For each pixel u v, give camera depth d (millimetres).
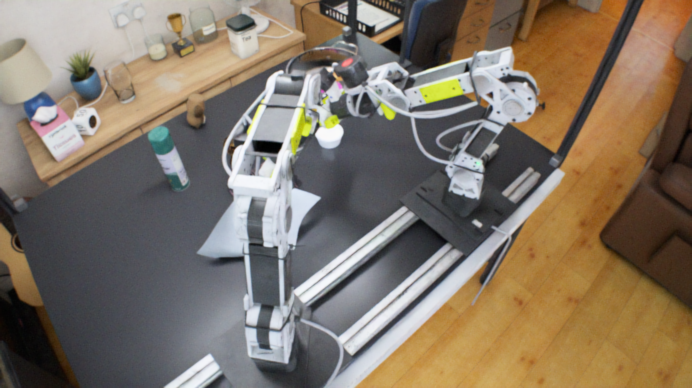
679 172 1548
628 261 1984
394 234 1090
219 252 1029
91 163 1274
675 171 1555
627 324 1777
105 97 1540
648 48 3268
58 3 1350
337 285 1020
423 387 1646
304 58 1487
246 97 1459
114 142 1438
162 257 1066
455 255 1022
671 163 1603
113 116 1468
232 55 1688
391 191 1198
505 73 752
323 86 958
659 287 1885
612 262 1983
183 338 934
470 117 1392
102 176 1239
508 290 1906
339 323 960
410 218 1092
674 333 1732
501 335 1774
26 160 1602
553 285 1916
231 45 1668
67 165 1337
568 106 2727
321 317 969
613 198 2236
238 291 1009
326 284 977
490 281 1937
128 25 1605
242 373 843
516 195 1136
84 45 1519
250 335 729
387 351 942
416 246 1086
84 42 1512
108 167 1262
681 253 1606
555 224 2132
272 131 641
